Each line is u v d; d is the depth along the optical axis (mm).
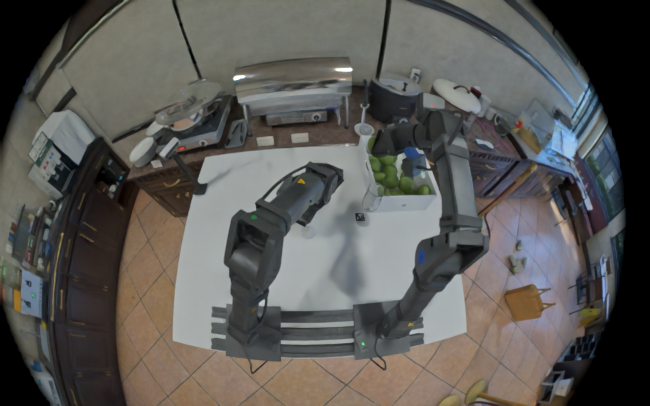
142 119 1270
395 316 428
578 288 980
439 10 588
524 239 1533
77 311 839
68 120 711
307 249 743
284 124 1149
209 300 671
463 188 258
